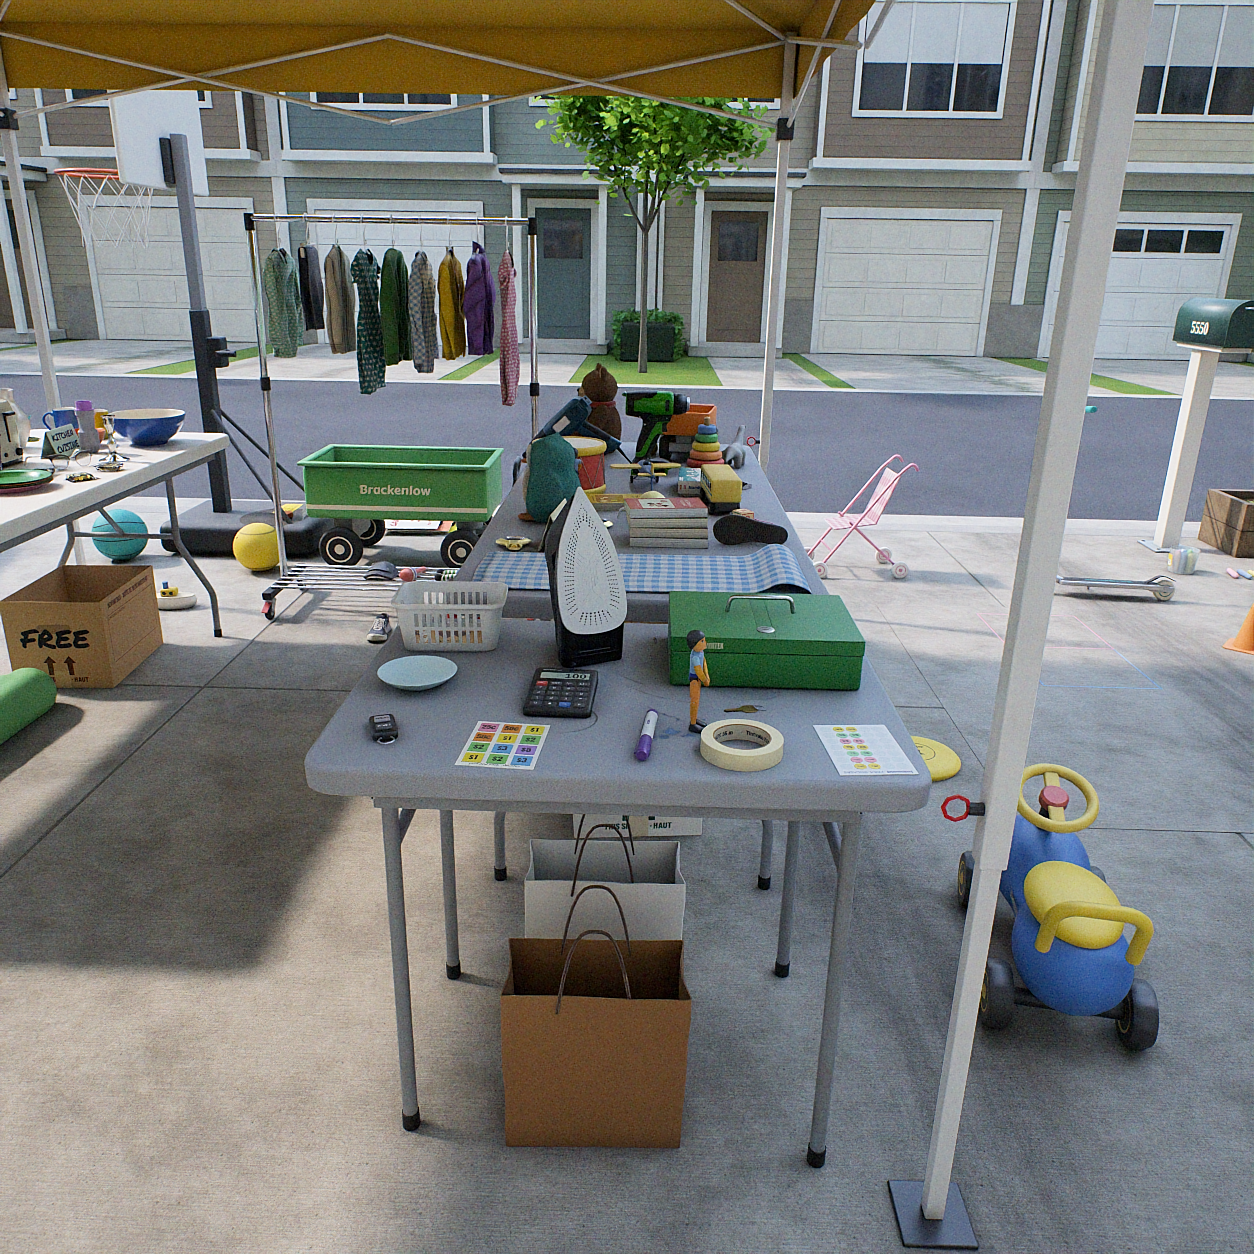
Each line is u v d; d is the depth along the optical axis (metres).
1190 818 2.621
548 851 1.930
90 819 2.530
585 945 1.642
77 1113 1.662
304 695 3.273
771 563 2.064
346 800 2.640
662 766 1.322
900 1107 1.702
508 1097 1.580
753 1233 1.475
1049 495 1.120
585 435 3.185
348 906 2.207
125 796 2.641
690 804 1.305
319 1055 1.792
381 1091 1.716
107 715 3.106
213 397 4.754
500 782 1.302
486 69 3.571
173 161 4.415
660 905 1.805
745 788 1.293
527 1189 1.539
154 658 3.554
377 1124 1.651
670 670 1.569
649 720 1.416
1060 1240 1.473
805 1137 1.640
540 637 1.772
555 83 3.579
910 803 1.295
